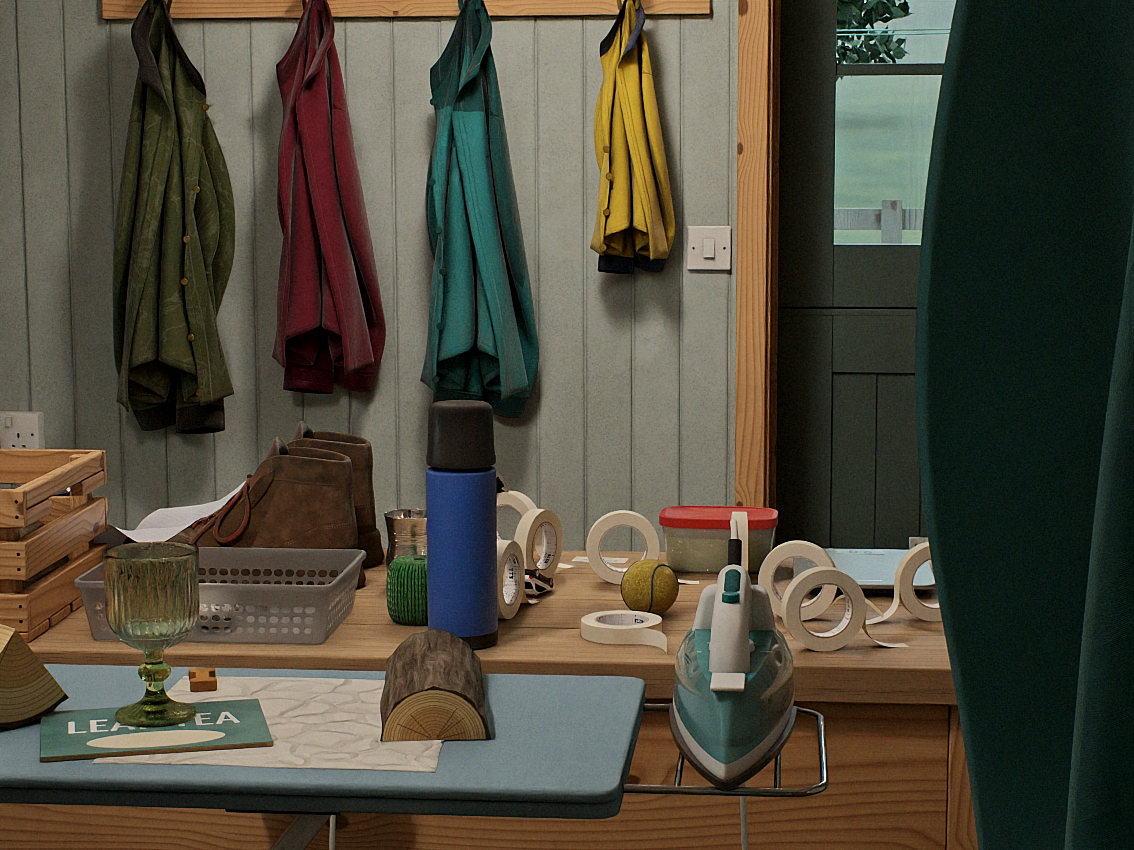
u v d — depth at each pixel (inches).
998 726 20.72
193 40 169.86
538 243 169.39
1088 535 19.79
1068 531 20.02
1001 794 20.72
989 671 20.78
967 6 20.75
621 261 165.80
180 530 104.98
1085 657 15.89
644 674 90.31
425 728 76.03
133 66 170.61
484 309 162.94
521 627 96.71
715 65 166.18
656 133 161.58
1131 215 19.13
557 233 169.11
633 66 161.36
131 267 165.67
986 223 20.61
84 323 173.85
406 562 96.89
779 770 74.39
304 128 163.19
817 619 97.95
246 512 103.71
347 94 169.23
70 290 173.67
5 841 94.89
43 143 172.15
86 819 94.38
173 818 93.98
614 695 82.14
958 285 20.84
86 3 170.31
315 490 103.33
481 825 92.65
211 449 174.26
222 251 170.25
